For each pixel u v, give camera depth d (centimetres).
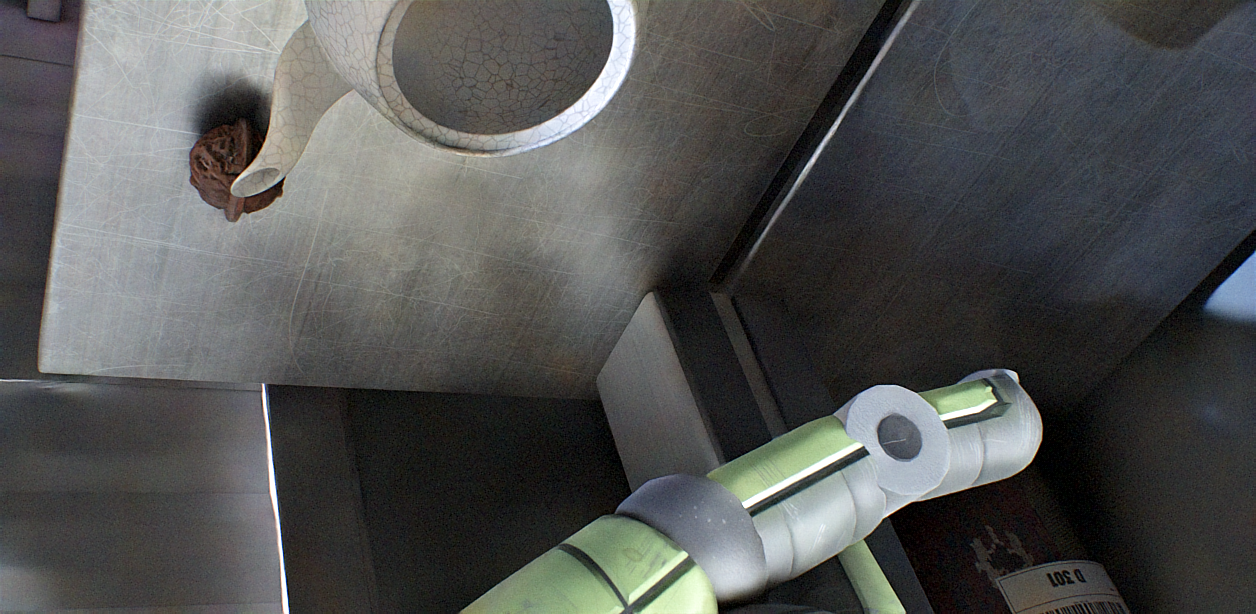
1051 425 104.0
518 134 45.6
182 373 61.9
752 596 15.7
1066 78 62.8
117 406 80.3
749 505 16.0
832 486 16.5
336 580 74.6
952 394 18.1
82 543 72.8
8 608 69.1
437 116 48.1
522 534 93.7
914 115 61.8
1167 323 94.5
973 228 70.3
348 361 64.6
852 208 66.1
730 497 16.0
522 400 103.5
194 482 79.3
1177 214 74.7
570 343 68.4
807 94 58.8
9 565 70.2
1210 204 74.8
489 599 14.6
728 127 59.0
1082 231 73.4
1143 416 95.9
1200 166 71.6
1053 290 77.4
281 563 82.9
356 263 59.3
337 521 77.5
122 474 77.5
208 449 80.8
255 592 75.7
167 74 48.6
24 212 87.7
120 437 78.8
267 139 43.6
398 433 95.7
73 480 76.0
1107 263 76.7
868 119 61.2
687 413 61.5
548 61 50.2
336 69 44.9
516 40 50.3
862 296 72.4
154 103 49.5
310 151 53.4
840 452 16.8
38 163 91.0
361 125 53.1
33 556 71.1
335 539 76.5
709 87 56.8
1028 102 63.4
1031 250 73.4
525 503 95.9
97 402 79.9
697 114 57.8
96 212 52.8
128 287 56.6
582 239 62.3
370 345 64.1
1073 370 85.8
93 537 73.4
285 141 43.5
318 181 54.8
